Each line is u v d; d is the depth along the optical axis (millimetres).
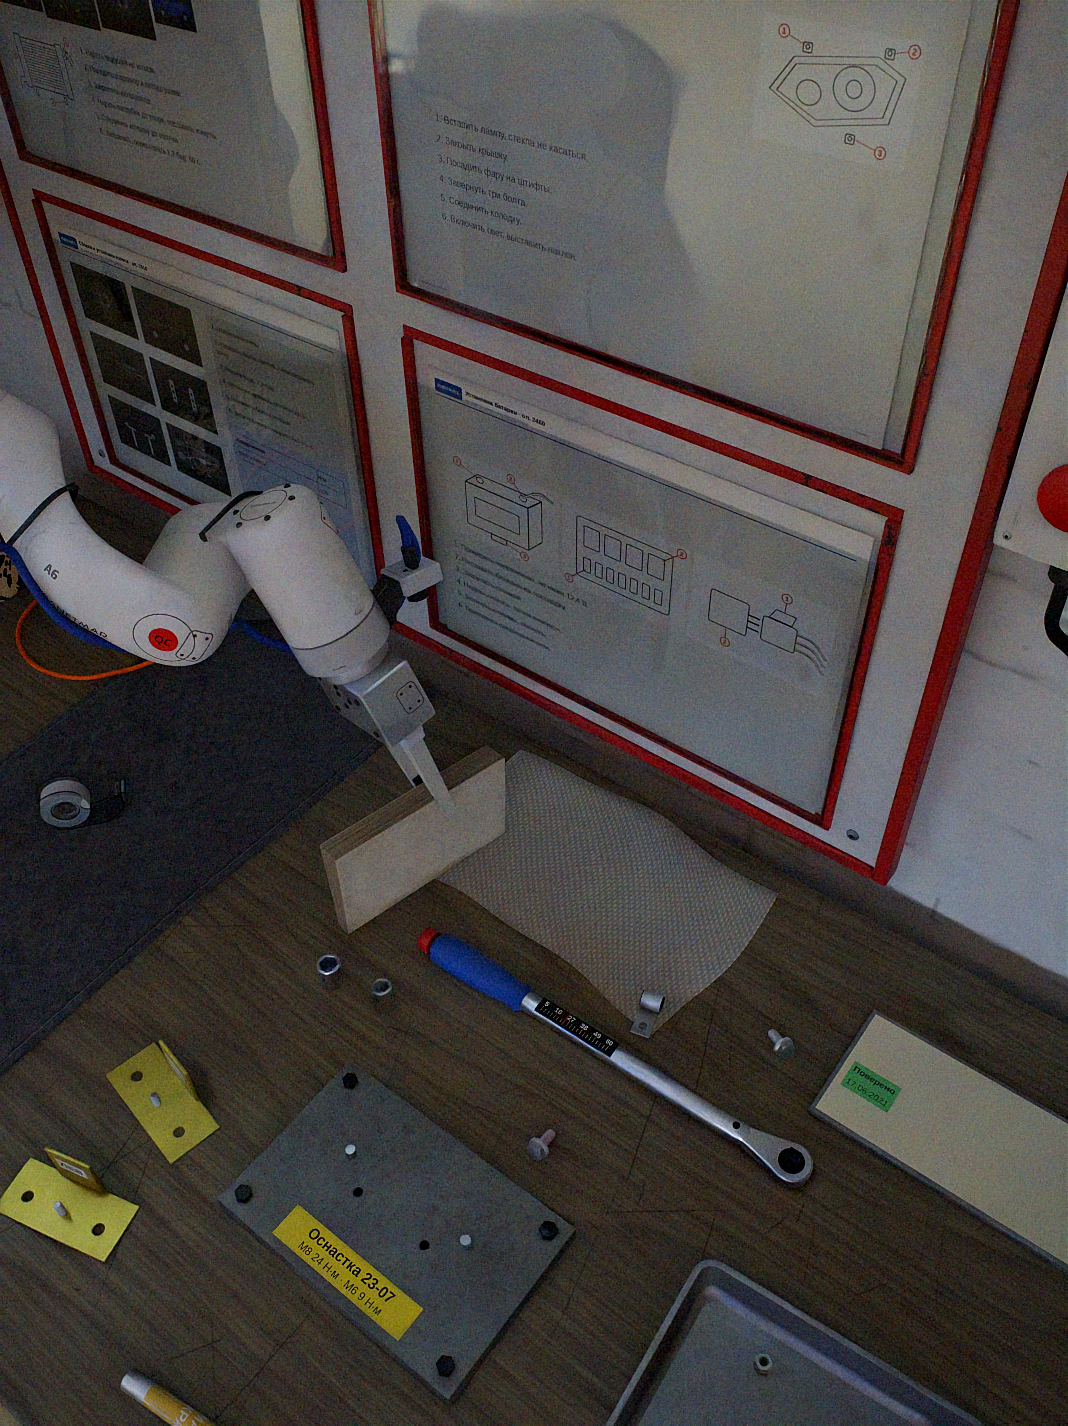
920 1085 955
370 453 1180
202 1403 808
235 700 1281
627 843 1140
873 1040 983
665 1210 895
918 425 793
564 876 1114
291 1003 1025
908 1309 842
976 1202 888
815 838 1097
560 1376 816
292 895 1105
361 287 1055
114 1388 815
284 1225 876
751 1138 917
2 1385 817
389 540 1245
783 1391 806
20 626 1373
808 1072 972
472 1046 994
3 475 841
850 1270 862
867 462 840
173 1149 932
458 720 1260
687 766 1155
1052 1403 798
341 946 1065
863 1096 948
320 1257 859
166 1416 791
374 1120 933
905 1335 830
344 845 1008
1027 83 643
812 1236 880
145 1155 932
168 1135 940
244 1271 869
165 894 1103
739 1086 964
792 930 1068
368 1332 828
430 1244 865
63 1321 847
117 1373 822
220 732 1248
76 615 859
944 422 787
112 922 1082
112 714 1270
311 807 1180
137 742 1240
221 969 1050
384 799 1185
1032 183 671
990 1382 808
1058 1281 853
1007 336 729
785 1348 825
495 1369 820
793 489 893
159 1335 839
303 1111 939
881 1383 798
